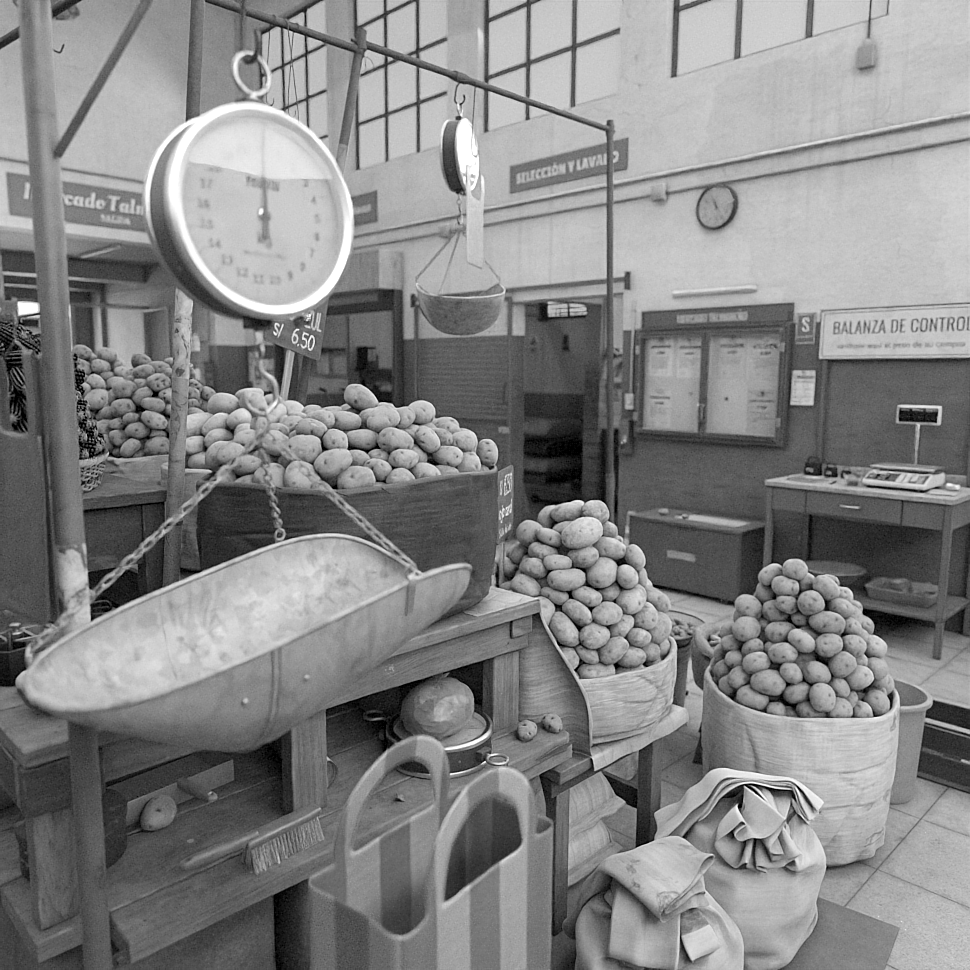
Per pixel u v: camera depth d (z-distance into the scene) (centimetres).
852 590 477.9
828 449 513.1
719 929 185.4
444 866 95.3
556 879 212.3
